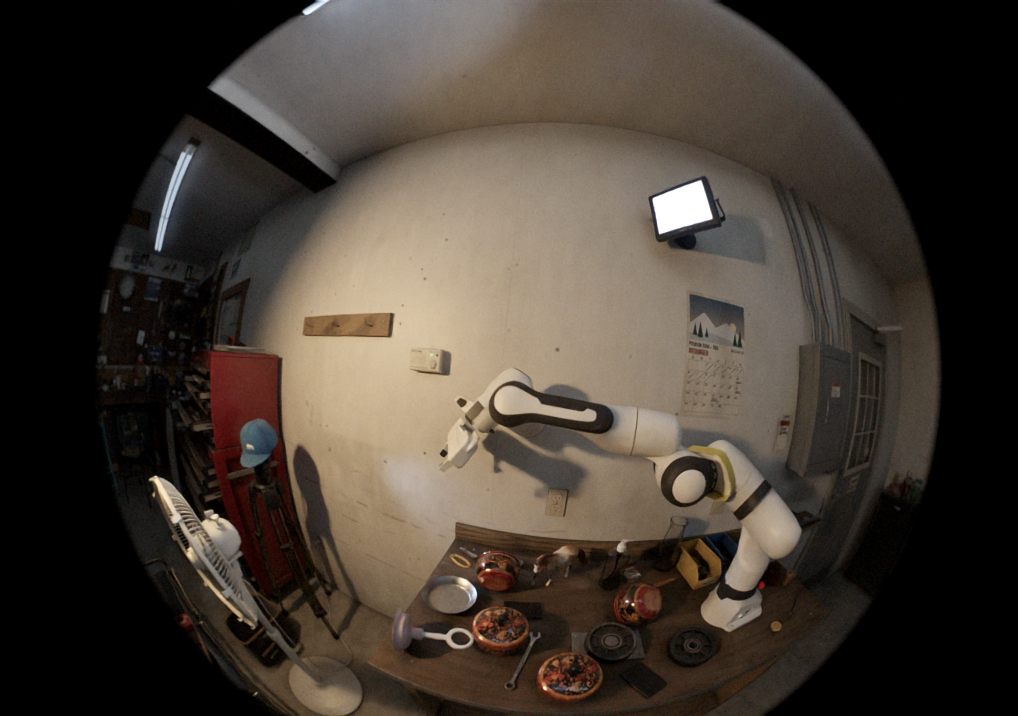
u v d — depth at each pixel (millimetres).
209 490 490
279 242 1038
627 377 752
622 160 741
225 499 523
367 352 888
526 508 796
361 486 899
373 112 620
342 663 438
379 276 884
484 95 630
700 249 705
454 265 835
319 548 975
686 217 568
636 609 390
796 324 628
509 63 452
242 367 720
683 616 380
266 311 1032
